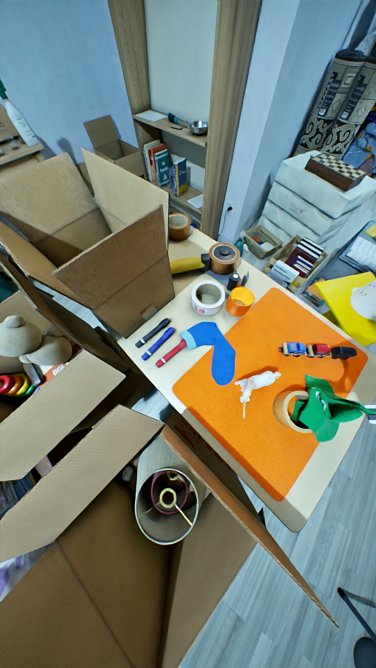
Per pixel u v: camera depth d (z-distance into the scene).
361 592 0.715
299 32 0.590
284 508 0.299
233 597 0.712
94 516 0.419
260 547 0.782
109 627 0.276
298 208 1.244
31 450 0.332
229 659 0.639
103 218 0.405
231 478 0.457
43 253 0.358
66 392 0.333
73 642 0.239
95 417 0.656
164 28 0.735
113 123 1.293
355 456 0.931
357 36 1.112
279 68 0.627
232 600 0.709
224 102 0.710
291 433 0.346
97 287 0.242
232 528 0.395
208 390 0.380
